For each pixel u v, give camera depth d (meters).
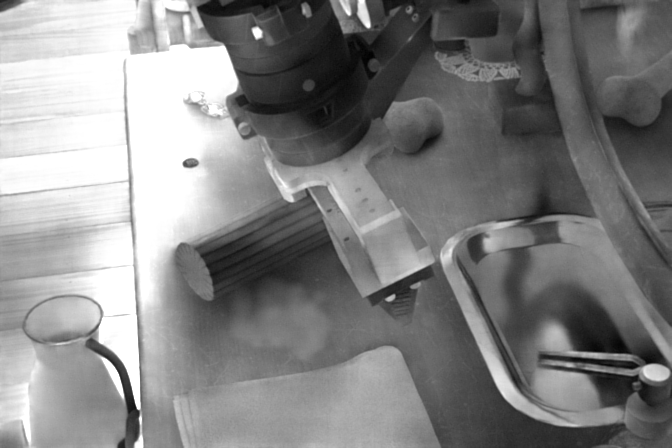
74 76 2.925
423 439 0.824
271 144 0.653
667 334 0.902
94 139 2.696
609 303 0.942
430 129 1.124
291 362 0.909
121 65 2.959
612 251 0.982
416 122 1.105
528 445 0.834
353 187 0.626
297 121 0.625
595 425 0.826
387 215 0.601
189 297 0.974
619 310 0.935
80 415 1.759
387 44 0.651
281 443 0.836
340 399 0.866
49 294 2.273
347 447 0.831
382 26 1.379
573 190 1.070
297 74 0.613
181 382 0.897
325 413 0.857
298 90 0.619
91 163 2.620
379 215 0.603
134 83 1.249
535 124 1.135
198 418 0.856
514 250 0.999
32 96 2.857
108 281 2.297
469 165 1.107
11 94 2.868
